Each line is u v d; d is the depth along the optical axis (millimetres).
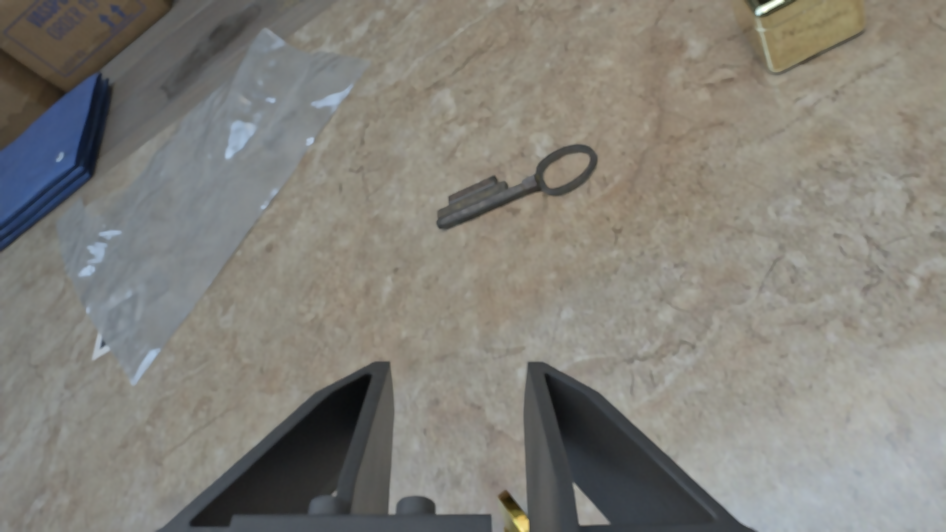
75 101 1291
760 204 343
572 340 361
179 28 1323
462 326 406
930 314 276
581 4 504
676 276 347
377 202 513
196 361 533
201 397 506
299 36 741
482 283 415
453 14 593
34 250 838
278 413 452
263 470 97
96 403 580
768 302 315
